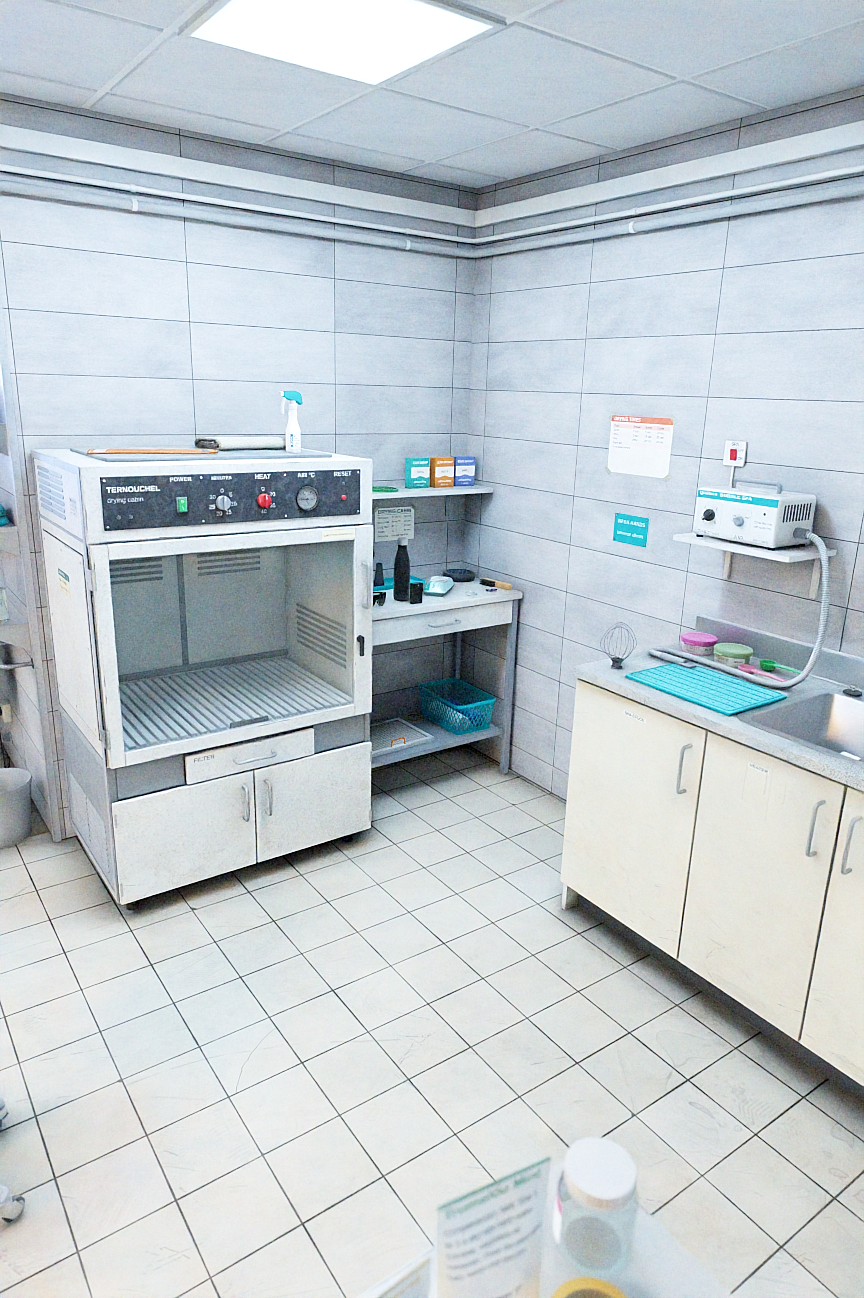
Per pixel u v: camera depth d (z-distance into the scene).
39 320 2.833
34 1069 2.228
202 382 3.193
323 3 1.903
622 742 2.606
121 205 2.847
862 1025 2.085
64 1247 1.778
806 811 2.124
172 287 3.048
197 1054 2.292
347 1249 1.790
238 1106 2.132
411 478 3.690
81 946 2.711
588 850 2.803
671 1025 2.452
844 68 2.210
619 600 3.339
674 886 2.518
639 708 2.529
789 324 2.608
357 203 3.334
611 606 3.378
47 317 2.845
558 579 3.604
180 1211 1.861
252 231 3.160
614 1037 2.399
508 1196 0.853
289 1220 1.848
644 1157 2.027
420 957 2.708
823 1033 2.178
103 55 2.281
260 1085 2.198
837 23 1.949
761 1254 1.809
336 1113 2.121
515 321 3.591
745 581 2.863
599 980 2.628
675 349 2.958
